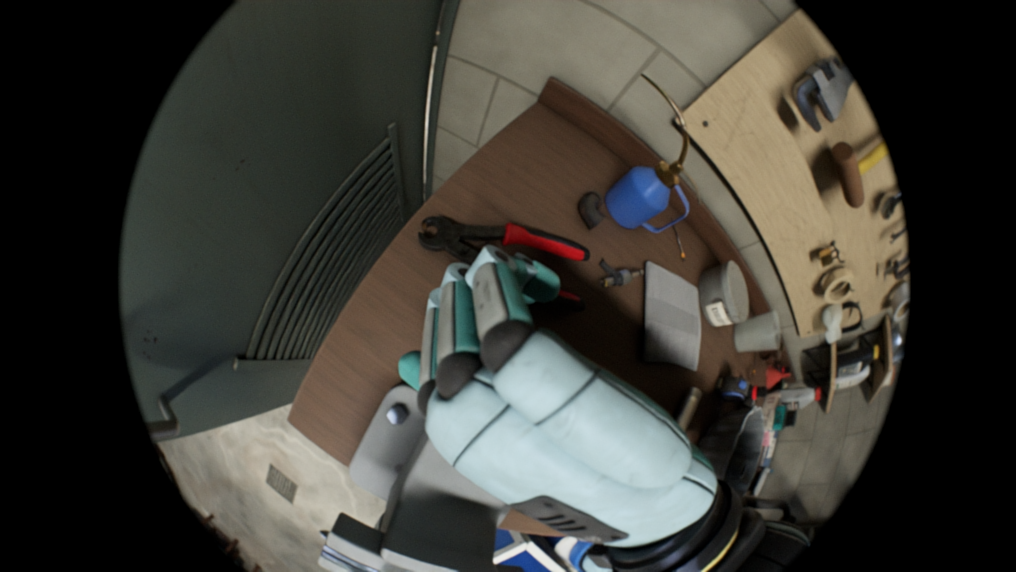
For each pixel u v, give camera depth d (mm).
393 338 211
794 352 480
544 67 329
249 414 239
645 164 391
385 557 59
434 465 131
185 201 64
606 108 351
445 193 269
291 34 76
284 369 380
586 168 364
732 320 330
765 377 471
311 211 327
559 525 57
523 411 58
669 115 297
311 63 140
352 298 206
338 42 150
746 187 287
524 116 357
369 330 205
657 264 359
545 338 62
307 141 231
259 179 177
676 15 138
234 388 199
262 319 270
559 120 385
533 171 323
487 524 118
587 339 278
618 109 341
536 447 57
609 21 203
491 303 74
